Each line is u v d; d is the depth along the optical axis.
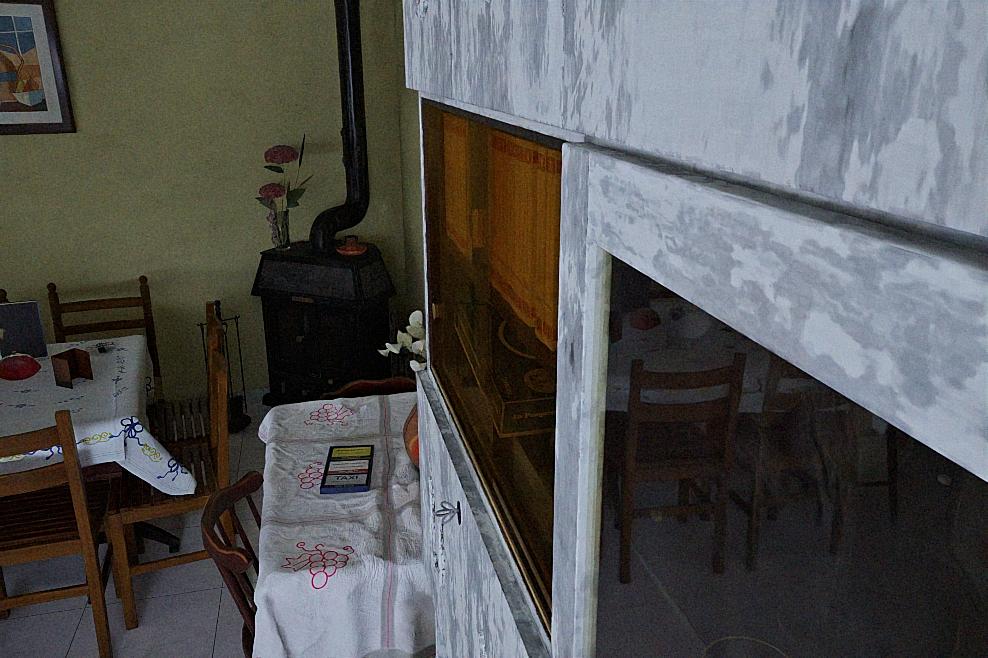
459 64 0.818
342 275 3.916
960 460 0.216
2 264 3.752
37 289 3.852
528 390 1.083
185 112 3.979
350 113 4.170
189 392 4.354
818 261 0.268
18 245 3.764
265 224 4.326
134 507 2.648
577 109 0.485
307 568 1.787
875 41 0.235
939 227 0.242
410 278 4.604
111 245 3.965
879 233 0.248
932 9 0.214
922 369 0.226
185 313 4.233
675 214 0.367
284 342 4.167
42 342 3.098
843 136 0.251
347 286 3.906
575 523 0.550
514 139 0.838
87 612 2.858
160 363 4.235
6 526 2.548
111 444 2.538
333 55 4.279
